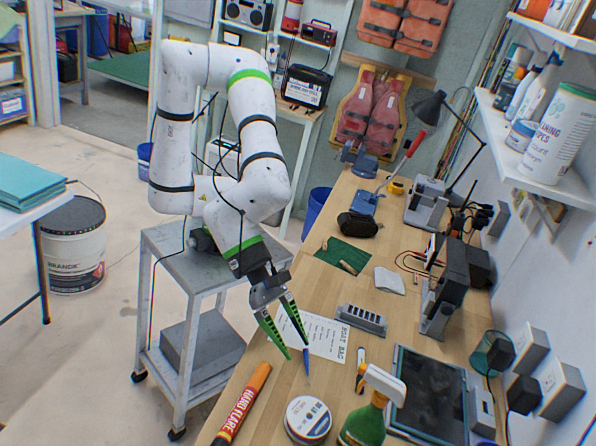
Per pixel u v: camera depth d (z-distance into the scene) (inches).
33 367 73.03
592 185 41.65
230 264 40.19
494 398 43.44
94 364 76.12
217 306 79.41
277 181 37.69
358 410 33.32
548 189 38.99
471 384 43.96
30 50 133.39
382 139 102.98
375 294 52.84
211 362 67.04
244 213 38.28
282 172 38.83
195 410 73.37
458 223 62.45
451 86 107.23
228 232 39.45
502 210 61.82
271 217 123.61
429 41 90.47
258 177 37.85
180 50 44.22
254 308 39.60
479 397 40.89
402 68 104.89
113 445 65.65
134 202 119.71
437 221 68.14
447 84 107.27
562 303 39.51
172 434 66.80
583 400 31.88
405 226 68.92
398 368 42.87
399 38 91.21
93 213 85.78
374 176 81.32
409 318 50.60
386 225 67.76
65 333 79.97
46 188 63.04
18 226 58.97
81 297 87.82
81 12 144.89
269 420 35.82
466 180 98.97
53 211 83.42
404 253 62.17
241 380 38.38
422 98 110.32
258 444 33.91
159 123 48.28
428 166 117.03
